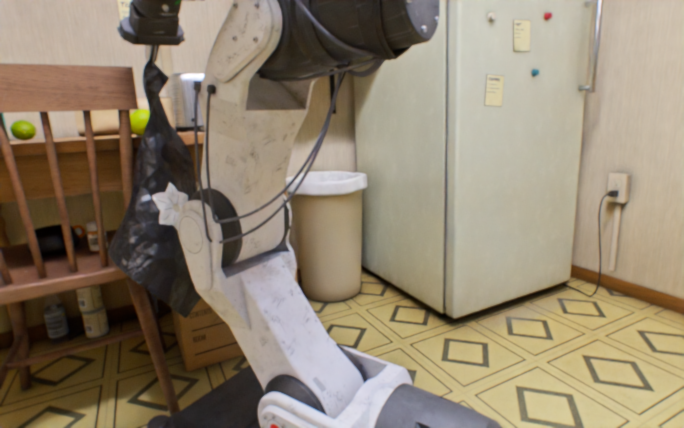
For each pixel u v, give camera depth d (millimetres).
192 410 825
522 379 1168
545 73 1439
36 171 880
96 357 1379
